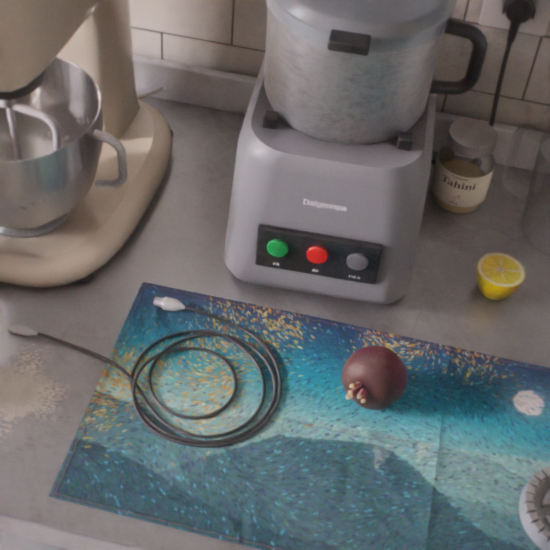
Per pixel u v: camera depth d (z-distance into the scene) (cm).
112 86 119.4
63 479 94.1
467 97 128.1
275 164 100.4
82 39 113.7
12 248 110.3
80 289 111.5
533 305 114.9
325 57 93.8
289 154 99.9
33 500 92.3
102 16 111.6
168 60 134.4
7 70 92.1
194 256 116.5
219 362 105.5
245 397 102.5
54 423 98.6
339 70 94.4
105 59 115.9
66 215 114.0
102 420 99.2
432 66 99.4
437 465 98.2
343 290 110.0
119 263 114.8
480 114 129.6
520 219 125.4
